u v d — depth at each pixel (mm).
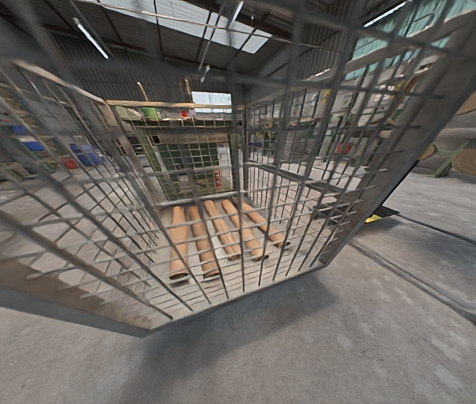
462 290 533
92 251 760
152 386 345
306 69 3516
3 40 3151
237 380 351
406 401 318
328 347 401
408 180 1708
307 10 97
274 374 358
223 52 4451
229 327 447
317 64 3240
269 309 491
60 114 3998
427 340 409
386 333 425
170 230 663
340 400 321
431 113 204
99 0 2937
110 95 5167
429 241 771
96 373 366
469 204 1135
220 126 844
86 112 90
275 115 4982
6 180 2135
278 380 349
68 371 371
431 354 384
